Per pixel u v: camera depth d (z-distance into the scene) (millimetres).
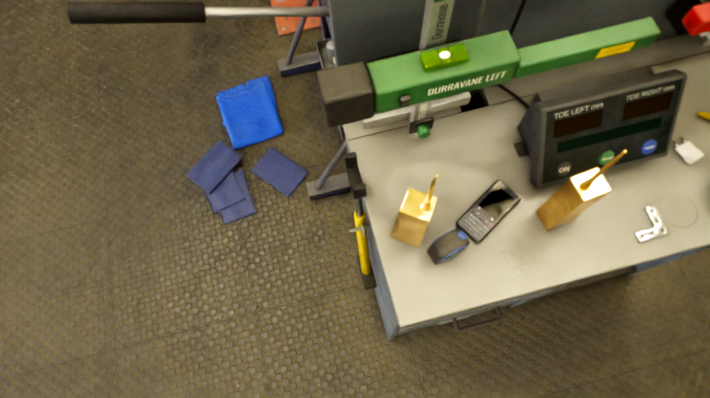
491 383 1530
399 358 1568
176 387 1565
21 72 2045
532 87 991
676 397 1493
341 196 1781
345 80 592
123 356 1607
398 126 971
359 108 615
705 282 1615
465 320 1603
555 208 815
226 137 1891
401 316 836
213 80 1990
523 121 919
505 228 885
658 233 866
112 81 2009
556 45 622
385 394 1531
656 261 1469
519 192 910
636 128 842
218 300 1661
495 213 882
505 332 1584
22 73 2043
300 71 1970
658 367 1526
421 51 614
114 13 699
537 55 618
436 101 828
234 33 2073
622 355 1544
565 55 617
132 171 1854
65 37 2104
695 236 865
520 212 895
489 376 1538
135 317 1652
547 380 1526
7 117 1967
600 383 1517
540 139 819
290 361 1579
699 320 1572
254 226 1753
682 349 1543
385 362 1566
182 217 1777
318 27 2062
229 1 2138
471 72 603
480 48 612
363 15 717
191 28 2093
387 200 915
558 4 813
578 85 839
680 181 904
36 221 1796
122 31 2102
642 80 806
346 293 1652
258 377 1565
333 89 588
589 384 1517
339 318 1622
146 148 1888
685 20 654
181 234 1753
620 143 855
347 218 1749
